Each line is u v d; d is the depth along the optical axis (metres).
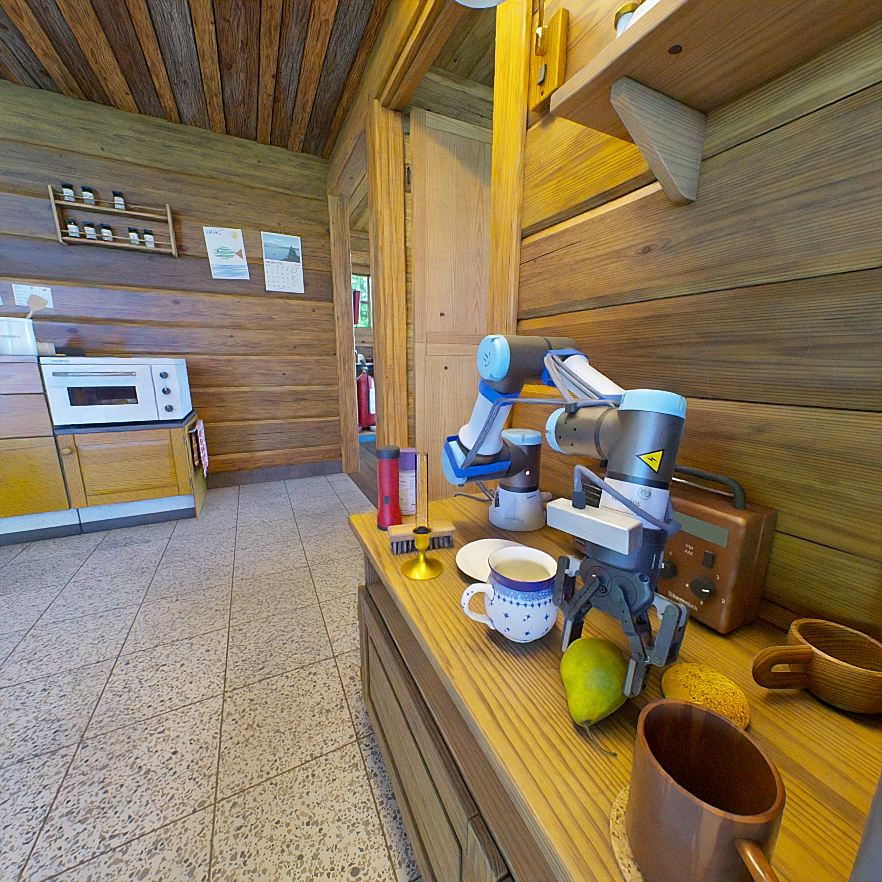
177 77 1.928
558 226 0.836
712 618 0.515
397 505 0.820
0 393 1.753
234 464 2.782
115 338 2.353
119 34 1.684
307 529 2.107
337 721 0.997
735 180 0.533
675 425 0.382
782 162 0.488
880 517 0.438
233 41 1.706
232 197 2.476
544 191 0.856
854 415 0.453
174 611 1.424
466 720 0.409
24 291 2.144
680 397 0.389
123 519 2.102
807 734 0.382
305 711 1.025
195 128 2.333
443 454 0.801
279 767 0.887
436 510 0.929
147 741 0.947
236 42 1.711
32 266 2.142
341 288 2.852
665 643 0.356
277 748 0.929
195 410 2.591
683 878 0.245
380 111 1.703
